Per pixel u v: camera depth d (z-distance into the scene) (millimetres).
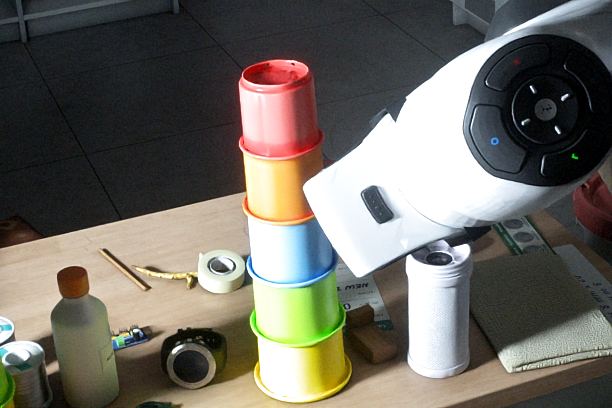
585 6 597
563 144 559
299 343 1240
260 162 1157
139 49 4196
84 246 1566
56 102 3848
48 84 3972
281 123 1135
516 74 559
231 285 1451
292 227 1181
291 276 1206
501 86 559
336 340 1264
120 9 4436
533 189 566
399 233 695
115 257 1539
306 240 1192
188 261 1523
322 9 4446
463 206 619
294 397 1272
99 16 4417
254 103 1133
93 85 3945
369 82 3857
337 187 697
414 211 693
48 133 3649
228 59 4077
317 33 4242
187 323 1405
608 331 1330
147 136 3596
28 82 3996
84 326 1225
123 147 3541
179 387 1302
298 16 4395
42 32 4362
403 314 1400
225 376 1315
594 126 559
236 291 1459
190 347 1282
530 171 561
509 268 1453
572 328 1342
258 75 1159
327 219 700
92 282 1491
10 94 3918
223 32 4294
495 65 563
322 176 698
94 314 1233
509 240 1526
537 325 1352
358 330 1347
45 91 3924
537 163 560
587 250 1500
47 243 1577
